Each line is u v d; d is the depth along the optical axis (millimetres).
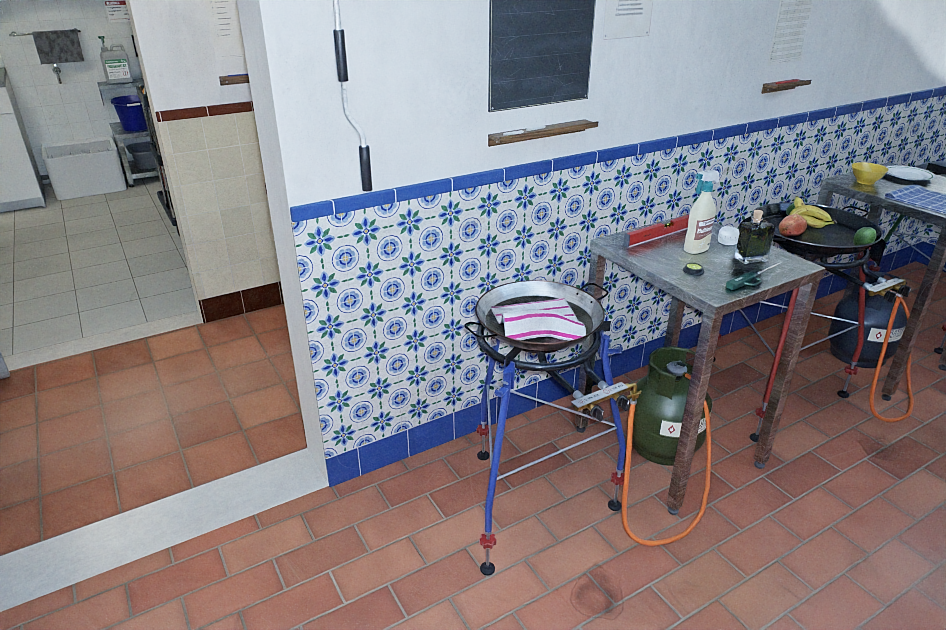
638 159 2539
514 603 2018
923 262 4096
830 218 2561
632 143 2501
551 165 2324
